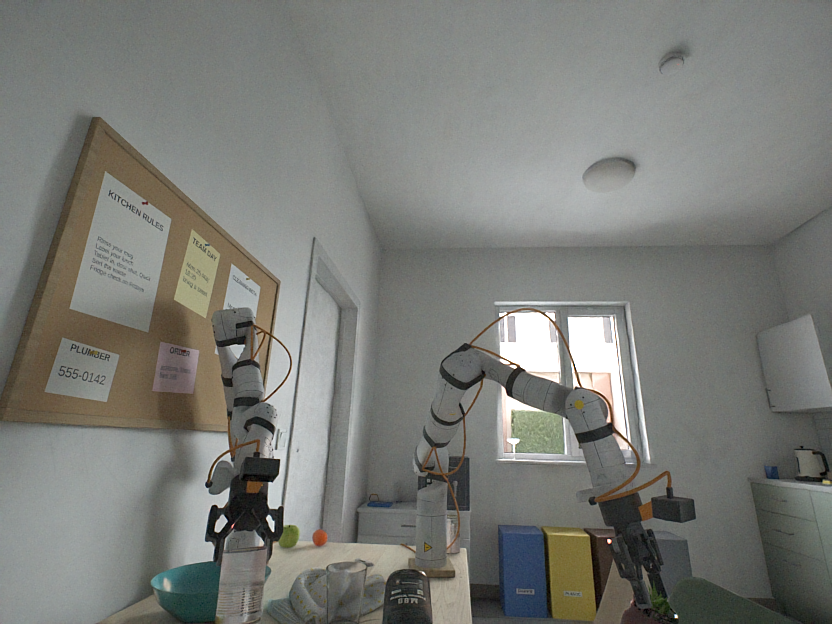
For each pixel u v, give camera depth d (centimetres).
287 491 180.8
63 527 79.5
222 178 133.2
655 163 278.5
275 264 171.8
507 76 215.4
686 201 320.5
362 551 142.4
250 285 148.3
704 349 360.3
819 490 261.1
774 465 329.3
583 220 351.2
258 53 157.2
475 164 284.0
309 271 211.1
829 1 175.7
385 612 72.1
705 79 214.3
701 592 79.3
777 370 333.9
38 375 73.5
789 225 351.0
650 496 329.0
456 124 248.7
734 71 209.3
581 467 339.0
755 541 314.8
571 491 334.2
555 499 333.2
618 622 122.1
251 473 79.1
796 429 336.0
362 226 328.0
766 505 308.1
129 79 95.5
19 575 71.6
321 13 185.9
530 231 371.5
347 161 283.5
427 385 368.1
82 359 81.9
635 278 384.1
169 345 106.6
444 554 122.0
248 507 83.3
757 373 351.2
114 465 91.4
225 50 134.9
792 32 189.1
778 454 331.5
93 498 86.1
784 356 326.7
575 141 260.2
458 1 179.4
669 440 340.4
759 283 374.3
